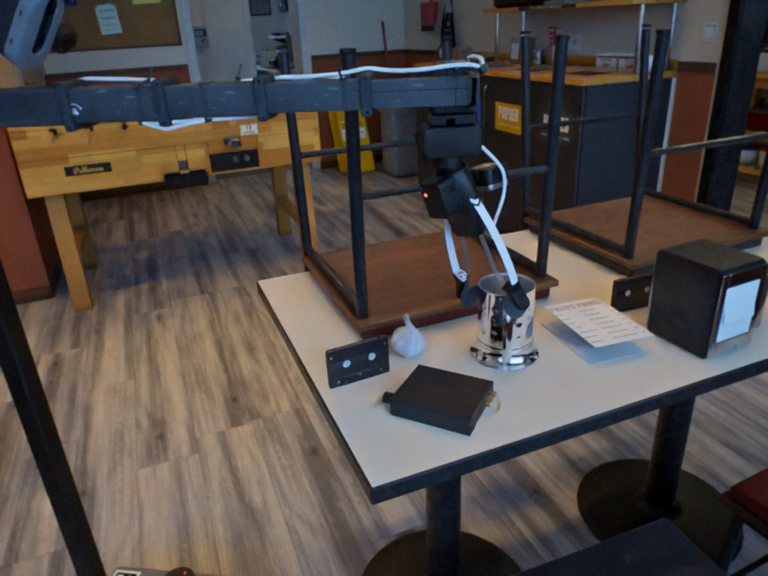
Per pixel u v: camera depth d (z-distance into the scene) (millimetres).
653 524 971
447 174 785
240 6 6192
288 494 1731
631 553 921
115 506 1717
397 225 3986
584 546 1510
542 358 945
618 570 894
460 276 906
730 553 1077
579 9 3350
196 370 2393
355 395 876
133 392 2266
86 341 2667
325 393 884
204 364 2433
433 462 734
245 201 4732
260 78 682
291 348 1030
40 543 1601
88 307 2971
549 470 1770
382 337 902
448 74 707
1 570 1523
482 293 906
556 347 974
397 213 4237
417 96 677
